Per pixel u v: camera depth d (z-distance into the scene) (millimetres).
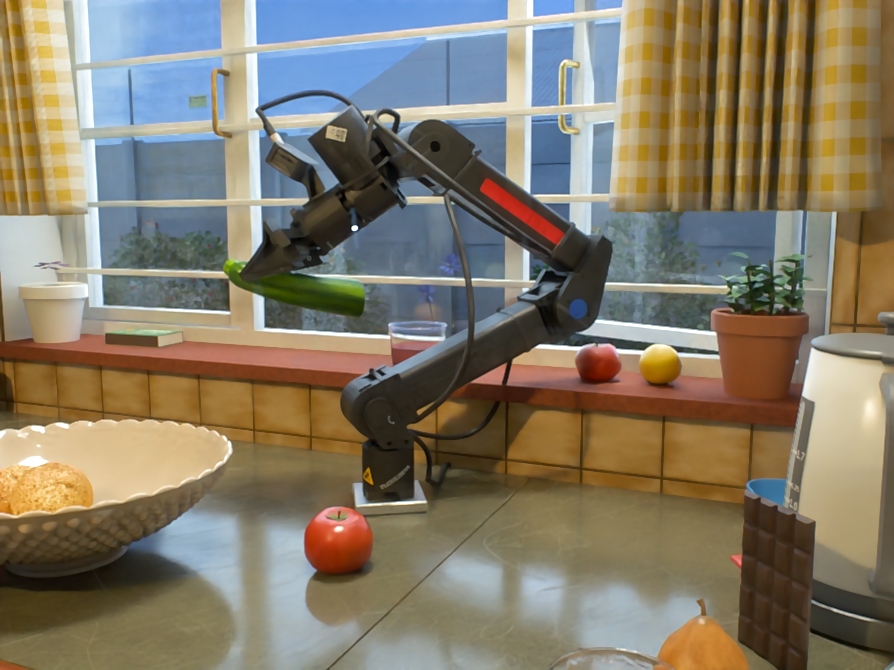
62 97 1221
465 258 840
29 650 620
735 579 748
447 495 981
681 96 861
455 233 857
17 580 743
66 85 1223
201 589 725
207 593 717
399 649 623
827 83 804
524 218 940
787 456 931
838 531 641
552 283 991
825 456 652
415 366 922
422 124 881
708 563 784
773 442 935
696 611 685
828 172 815
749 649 624
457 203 893
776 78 856
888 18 843
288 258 874
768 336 931
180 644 630
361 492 950
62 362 1361
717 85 859
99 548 706
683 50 854
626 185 900
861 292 882
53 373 1372
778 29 846
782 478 936
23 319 1451
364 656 612
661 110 891
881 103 854
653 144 888
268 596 712
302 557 796
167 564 779
